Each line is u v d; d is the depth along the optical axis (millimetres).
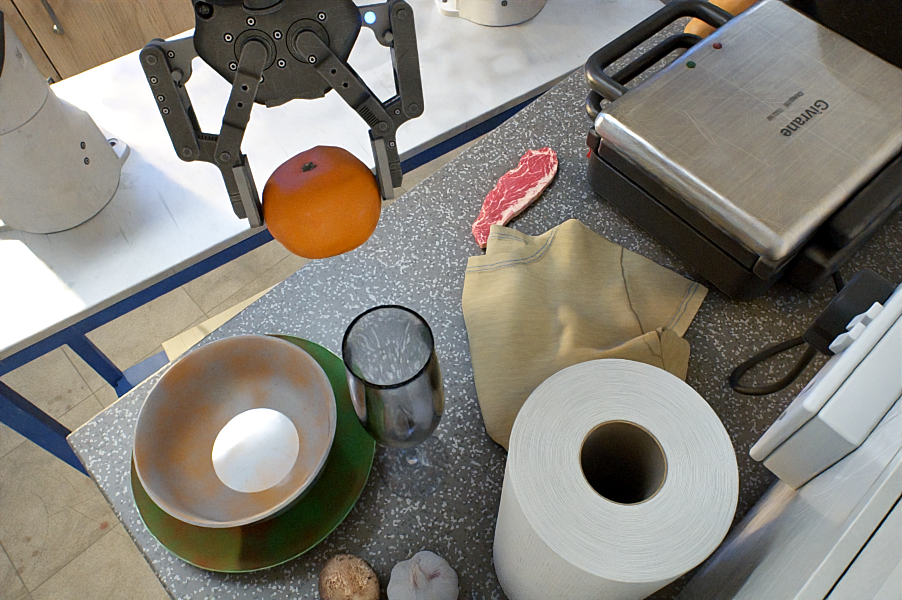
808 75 649
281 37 346
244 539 536
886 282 430
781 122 619
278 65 352
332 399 526
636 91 645
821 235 606
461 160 742
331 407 523
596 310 638
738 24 688
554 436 344
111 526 1446
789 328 631
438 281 665
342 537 545
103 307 777
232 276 1760
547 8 1008
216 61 346
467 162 741
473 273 646
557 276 653
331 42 352
